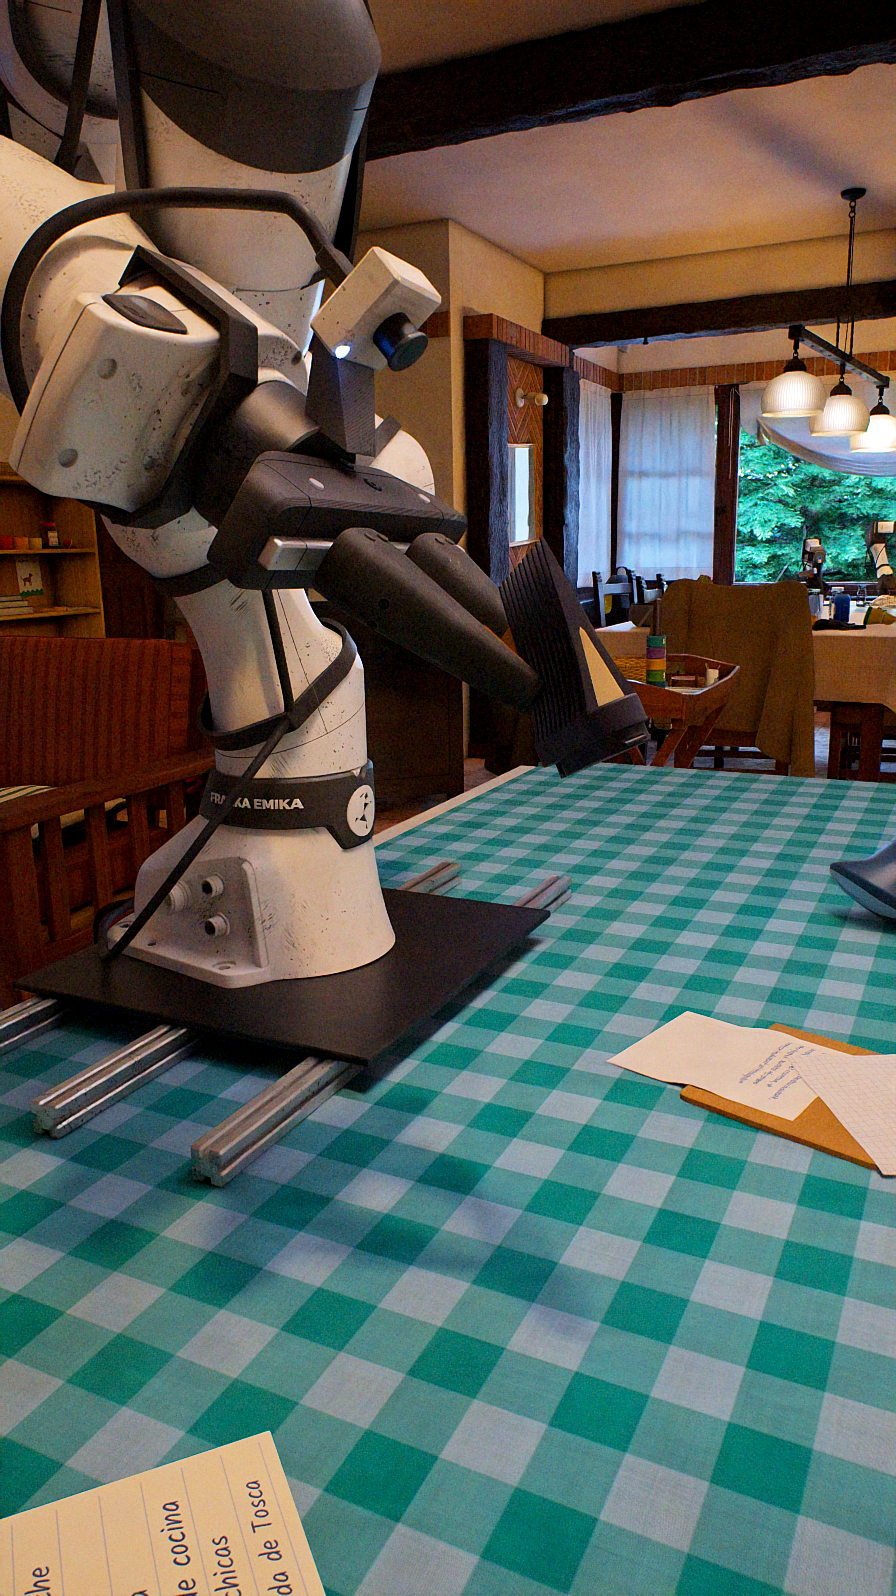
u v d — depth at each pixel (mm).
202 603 714
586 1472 388
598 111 3400
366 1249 513
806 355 6828
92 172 773
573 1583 347
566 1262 501
